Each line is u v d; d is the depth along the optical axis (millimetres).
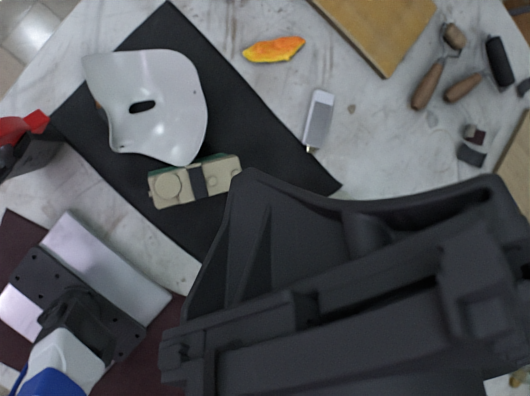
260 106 543
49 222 469
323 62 566
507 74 658
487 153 711
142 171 502
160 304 517
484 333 51
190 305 118
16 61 1097
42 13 1100
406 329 59
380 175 627
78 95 459
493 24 677
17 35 1083
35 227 462
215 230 547
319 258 114
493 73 691
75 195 477
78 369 309
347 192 611
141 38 475
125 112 463
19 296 449
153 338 536
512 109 724
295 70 553
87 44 453
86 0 443
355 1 552
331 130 586
